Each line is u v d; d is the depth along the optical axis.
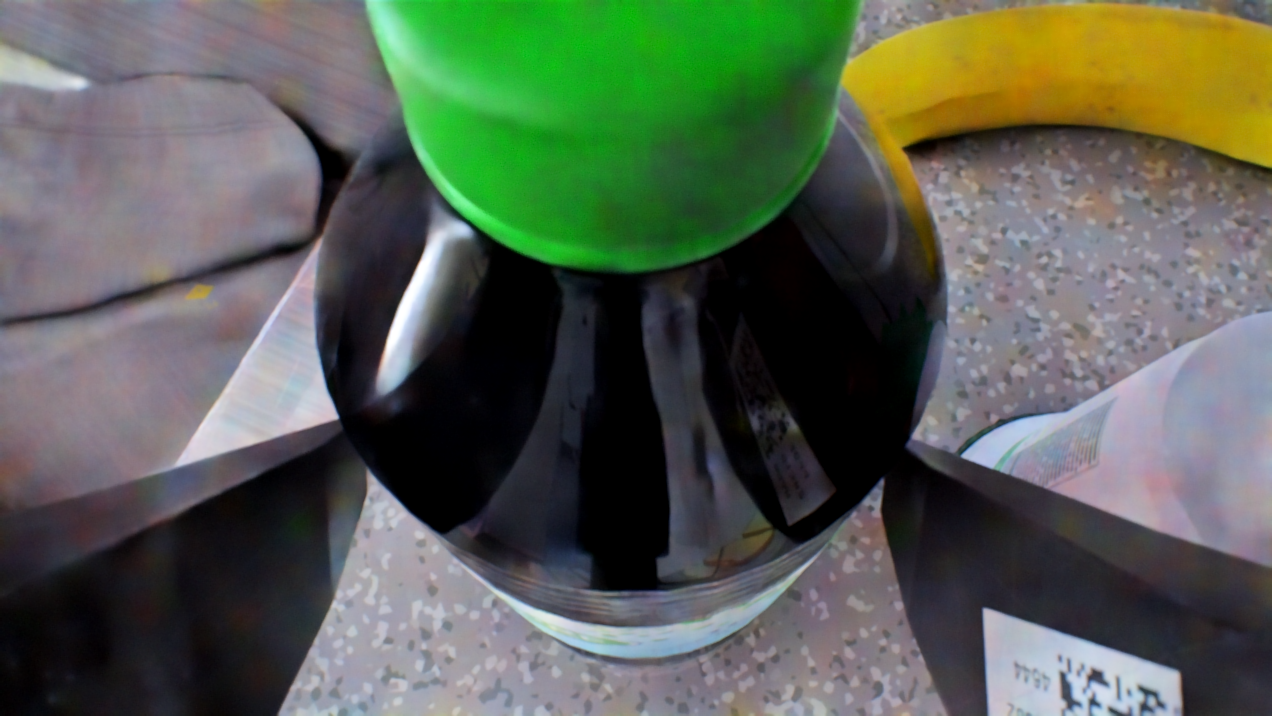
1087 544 0.075
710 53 0.050
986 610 0.088
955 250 0.272
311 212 0.445
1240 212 0.277
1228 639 0.060
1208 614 0.062
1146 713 0.067
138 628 0.070
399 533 0.244
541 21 0.051
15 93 0.492
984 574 0.088
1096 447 0.173
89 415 0.414
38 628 0.060
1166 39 0.261
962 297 0.267
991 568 0.087
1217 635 0.060
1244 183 0.280
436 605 0.237
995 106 0.266
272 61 0.403
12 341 0.440
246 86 0.427
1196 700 0.062
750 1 0.051
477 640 0.234
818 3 0.052
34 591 0.059
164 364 0.412
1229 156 0.284
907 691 0.230
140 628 0.070
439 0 0.051
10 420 0.421
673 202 0.056
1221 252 0.272
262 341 0.260
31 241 0.442
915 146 0.285
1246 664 0.058
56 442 0.416
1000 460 0.229
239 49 0.406
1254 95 0.258
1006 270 0.270
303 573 0.095
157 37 0.428
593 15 0.051
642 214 0.056
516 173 0.054
